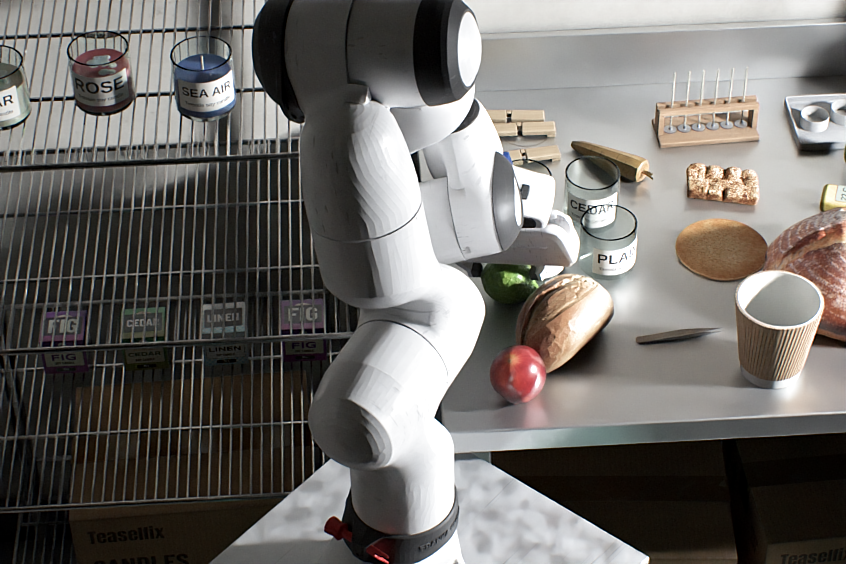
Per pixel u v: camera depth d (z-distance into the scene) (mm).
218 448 2804
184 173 2885
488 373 2368
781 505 2815
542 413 2316
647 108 2767
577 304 2342
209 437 2683
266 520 2267
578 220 2553
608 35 2751
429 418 1940
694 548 2757
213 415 2854
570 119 2750
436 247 2171
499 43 2749
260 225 2957
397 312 1947
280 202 2620
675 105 2694
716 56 2786
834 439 2913
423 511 2046
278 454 2795
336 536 2080
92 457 2793
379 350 1914
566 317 2332
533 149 2679
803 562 2799
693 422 2307
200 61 2293
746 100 2703
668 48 2772
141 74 2767
